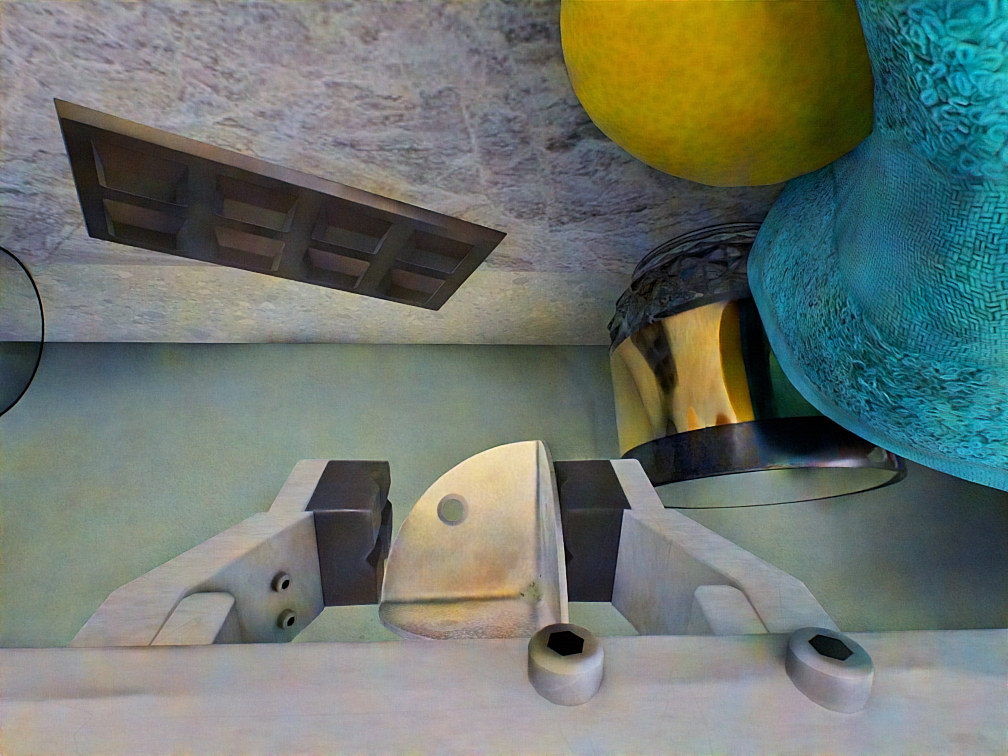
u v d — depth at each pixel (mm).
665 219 196
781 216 140
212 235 190
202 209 178
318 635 245
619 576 84
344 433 280
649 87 84
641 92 85
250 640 72
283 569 75
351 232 186
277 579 73
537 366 301
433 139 158
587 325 277
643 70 83
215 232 188
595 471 91
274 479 269
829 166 123
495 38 130
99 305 244
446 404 289
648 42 80
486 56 134
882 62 61
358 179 173
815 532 280
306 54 132
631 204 188
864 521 284
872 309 83
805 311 109
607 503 83
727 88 81
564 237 205
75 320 256
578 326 278
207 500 263
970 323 68
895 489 292
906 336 79
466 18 125
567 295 247
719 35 76
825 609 266
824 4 74
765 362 166
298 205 178
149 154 155
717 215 195
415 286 222
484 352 302
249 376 287
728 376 168
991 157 54
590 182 177
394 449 279
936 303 70
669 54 79
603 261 221
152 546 253
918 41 53
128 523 256
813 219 118
